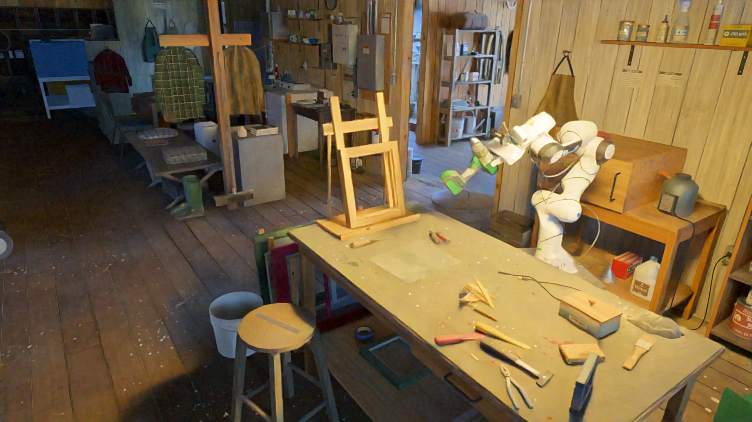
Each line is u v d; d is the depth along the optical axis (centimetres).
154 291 341.8
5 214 468.1
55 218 461.0
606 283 319.1
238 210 488.6
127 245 409.3
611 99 342.2
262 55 820.0
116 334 295.2
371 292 180.9
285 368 236.4
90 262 380.2
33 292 338.1
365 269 197.4
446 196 355.0
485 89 798.9
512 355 144.3
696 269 307.2
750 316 273.4
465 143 767.9
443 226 239.8
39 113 943.0
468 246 219.1
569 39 359.0
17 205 490.6
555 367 143.2
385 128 239.2
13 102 1054.2
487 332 156.4
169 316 313.7
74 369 265.4
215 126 569.0
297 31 707.5
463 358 146.4
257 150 484.2
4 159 643.5
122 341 288.9
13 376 259.6
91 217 464.5
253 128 488.3
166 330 300.0
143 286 348.1
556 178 310.5
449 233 232.1
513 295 180.5
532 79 392.7
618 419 124.8
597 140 222.2
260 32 807.2
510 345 152.6
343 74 627.6
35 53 847.1
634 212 280.8
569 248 367.6
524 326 162.3
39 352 278.4
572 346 148.1
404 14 505.8
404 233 231.3
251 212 483.0
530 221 406.1
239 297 292.3
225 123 451.2
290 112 656.1
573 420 124.3
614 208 282.1
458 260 206.1
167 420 233.0
